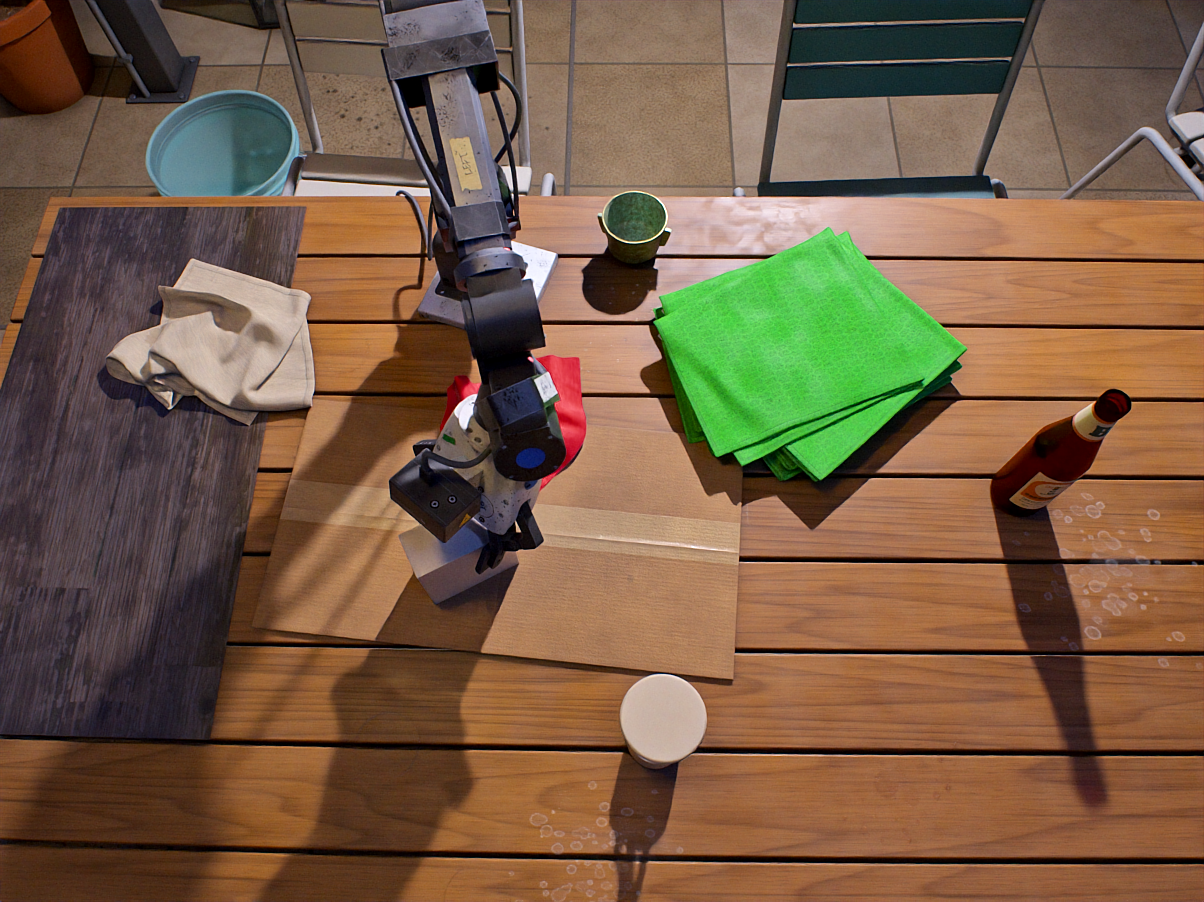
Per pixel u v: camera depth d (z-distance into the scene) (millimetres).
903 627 954
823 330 1052
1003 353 1090
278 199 1203
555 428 713
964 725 911
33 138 2244
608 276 1144
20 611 972
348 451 1043
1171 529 994
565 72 2306
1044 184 2137
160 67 2216
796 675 935
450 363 1094
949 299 1123
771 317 1063
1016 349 1092
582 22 2381
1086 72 2287
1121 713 913
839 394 1016
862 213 1180
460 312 1106
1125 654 952
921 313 1064
